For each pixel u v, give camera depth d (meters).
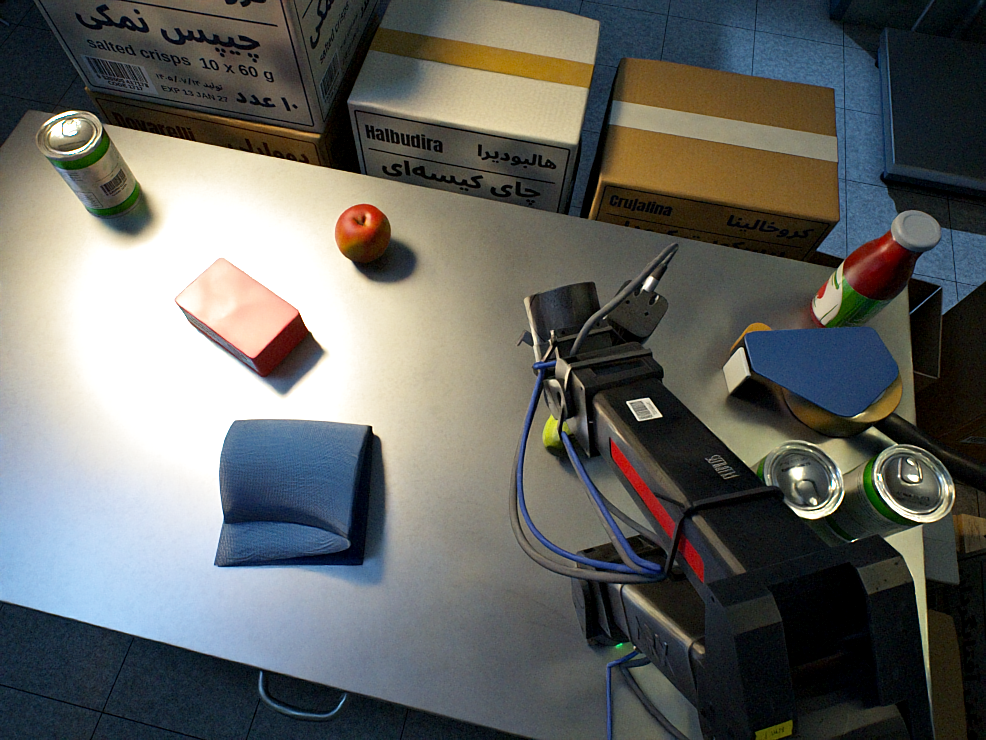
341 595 0.667
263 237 0.852
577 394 0.478
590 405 0.477
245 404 0.753
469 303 0.818
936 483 0.622
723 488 0.353
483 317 0.810
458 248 0.853
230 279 0.767
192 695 1.380
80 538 0.685
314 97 0.898
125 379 0.762
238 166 0.902
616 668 0.645
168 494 0.707
